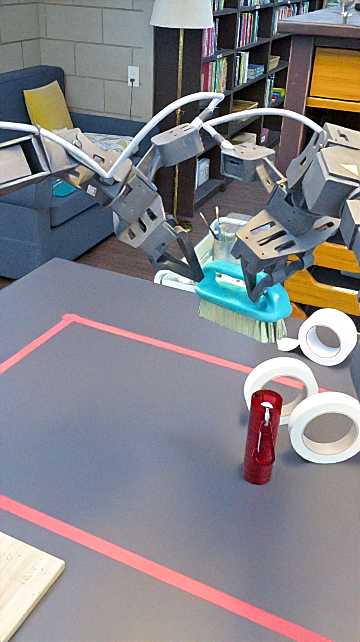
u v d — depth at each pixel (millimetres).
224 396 1078
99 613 715
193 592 743
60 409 1030
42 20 4020
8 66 3865
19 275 3164
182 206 4237
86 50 3993
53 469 910
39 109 3671
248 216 4294
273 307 728
